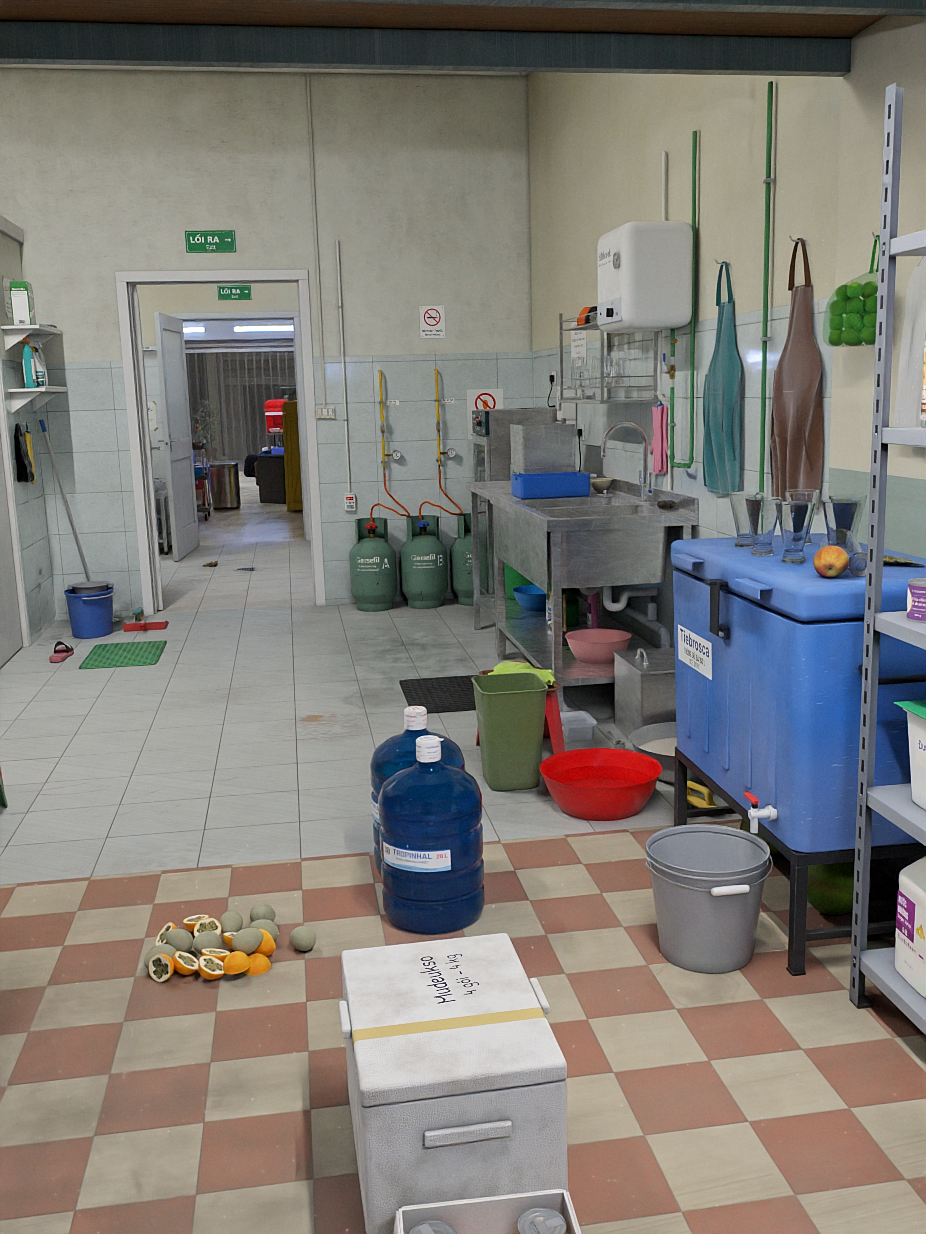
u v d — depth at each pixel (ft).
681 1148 6.739
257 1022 8.227
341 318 23.420
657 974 8.741
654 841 9.199
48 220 22.247
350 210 23.113
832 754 8.332
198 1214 6.304
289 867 10.922
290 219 22.961
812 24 9.941
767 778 8.831
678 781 11.080
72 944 9.493
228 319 34.179
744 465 13.346
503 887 10.353
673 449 15.219
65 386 22.868
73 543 23.462
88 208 22.322
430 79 22.891
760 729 8.930
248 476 64.901
